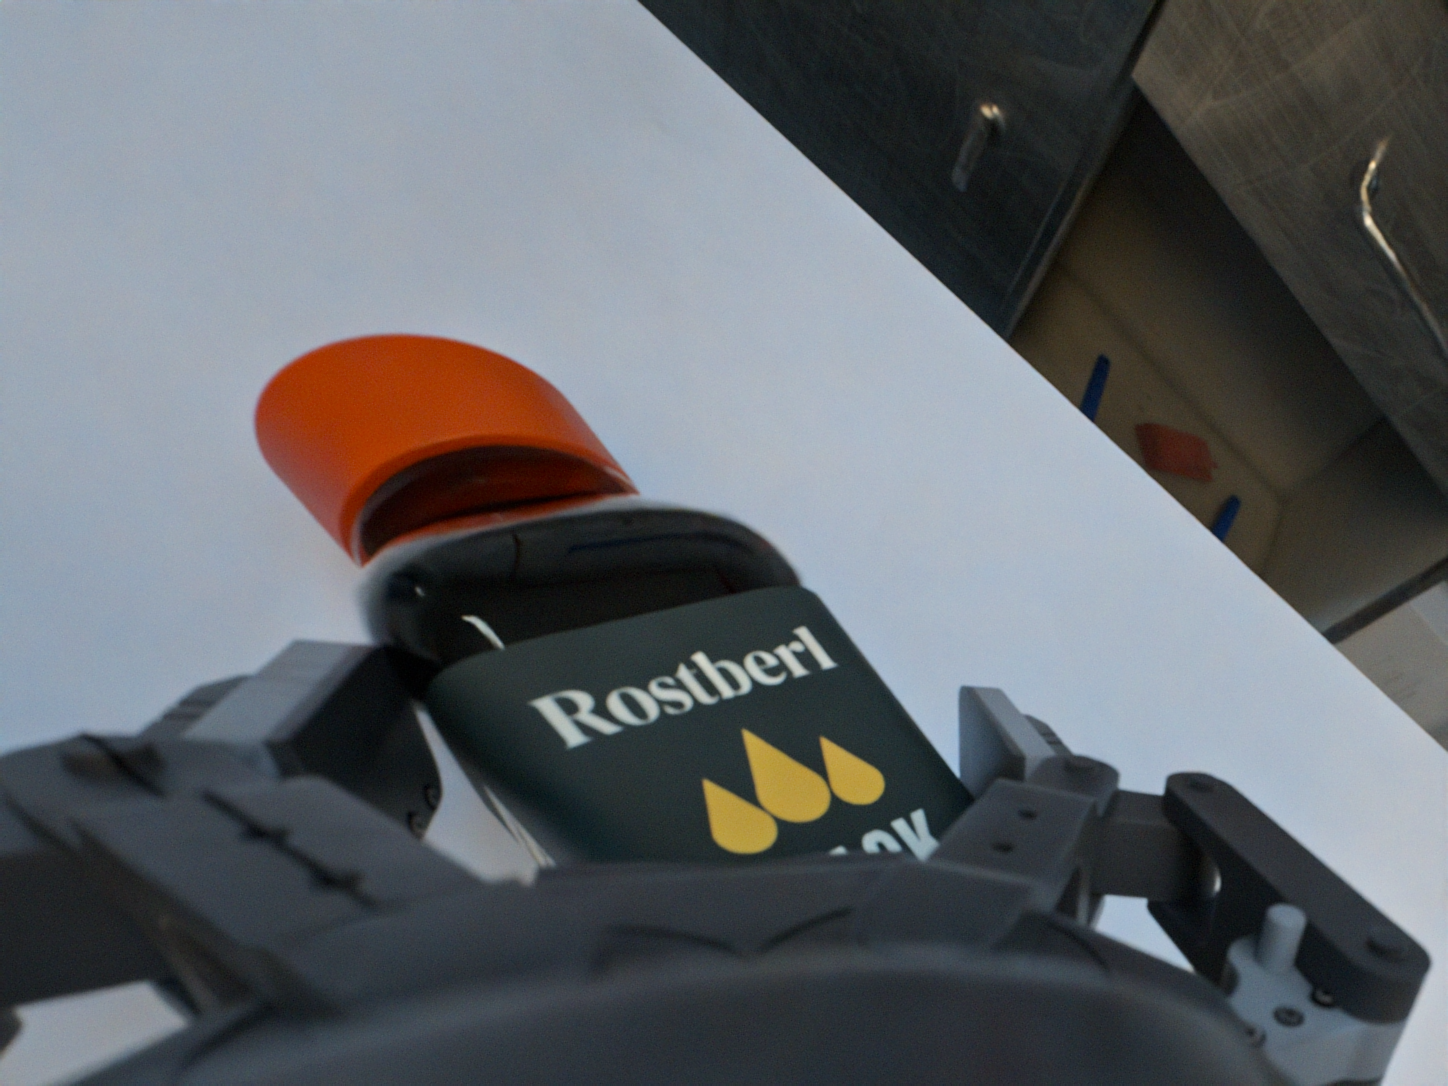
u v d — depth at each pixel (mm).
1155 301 1122
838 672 122
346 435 102
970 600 201
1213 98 545
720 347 167
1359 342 671
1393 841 317
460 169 141
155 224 116
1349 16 494
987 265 680
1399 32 496
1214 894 128
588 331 152
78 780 60
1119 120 595
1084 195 808
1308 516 1269
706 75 172
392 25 137
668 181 164
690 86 169
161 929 54
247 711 75
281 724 75
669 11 566
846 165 632
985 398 211
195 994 61
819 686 119
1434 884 335
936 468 198
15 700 104
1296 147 560
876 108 593
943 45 550
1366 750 312
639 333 157
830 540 178
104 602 109
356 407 102
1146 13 513
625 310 156
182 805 54
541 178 149
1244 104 544
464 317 139
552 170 151
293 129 127
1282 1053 81
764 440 171
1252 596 276
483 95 145
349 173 131
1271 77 528
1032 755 114
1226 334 1142
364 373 102
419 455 105
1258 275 1062
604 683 102
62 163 111
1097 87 553
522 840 117
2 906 60
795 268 180
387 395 103
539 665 99
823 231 185
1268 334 1130
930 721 190
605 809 100
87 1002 105
